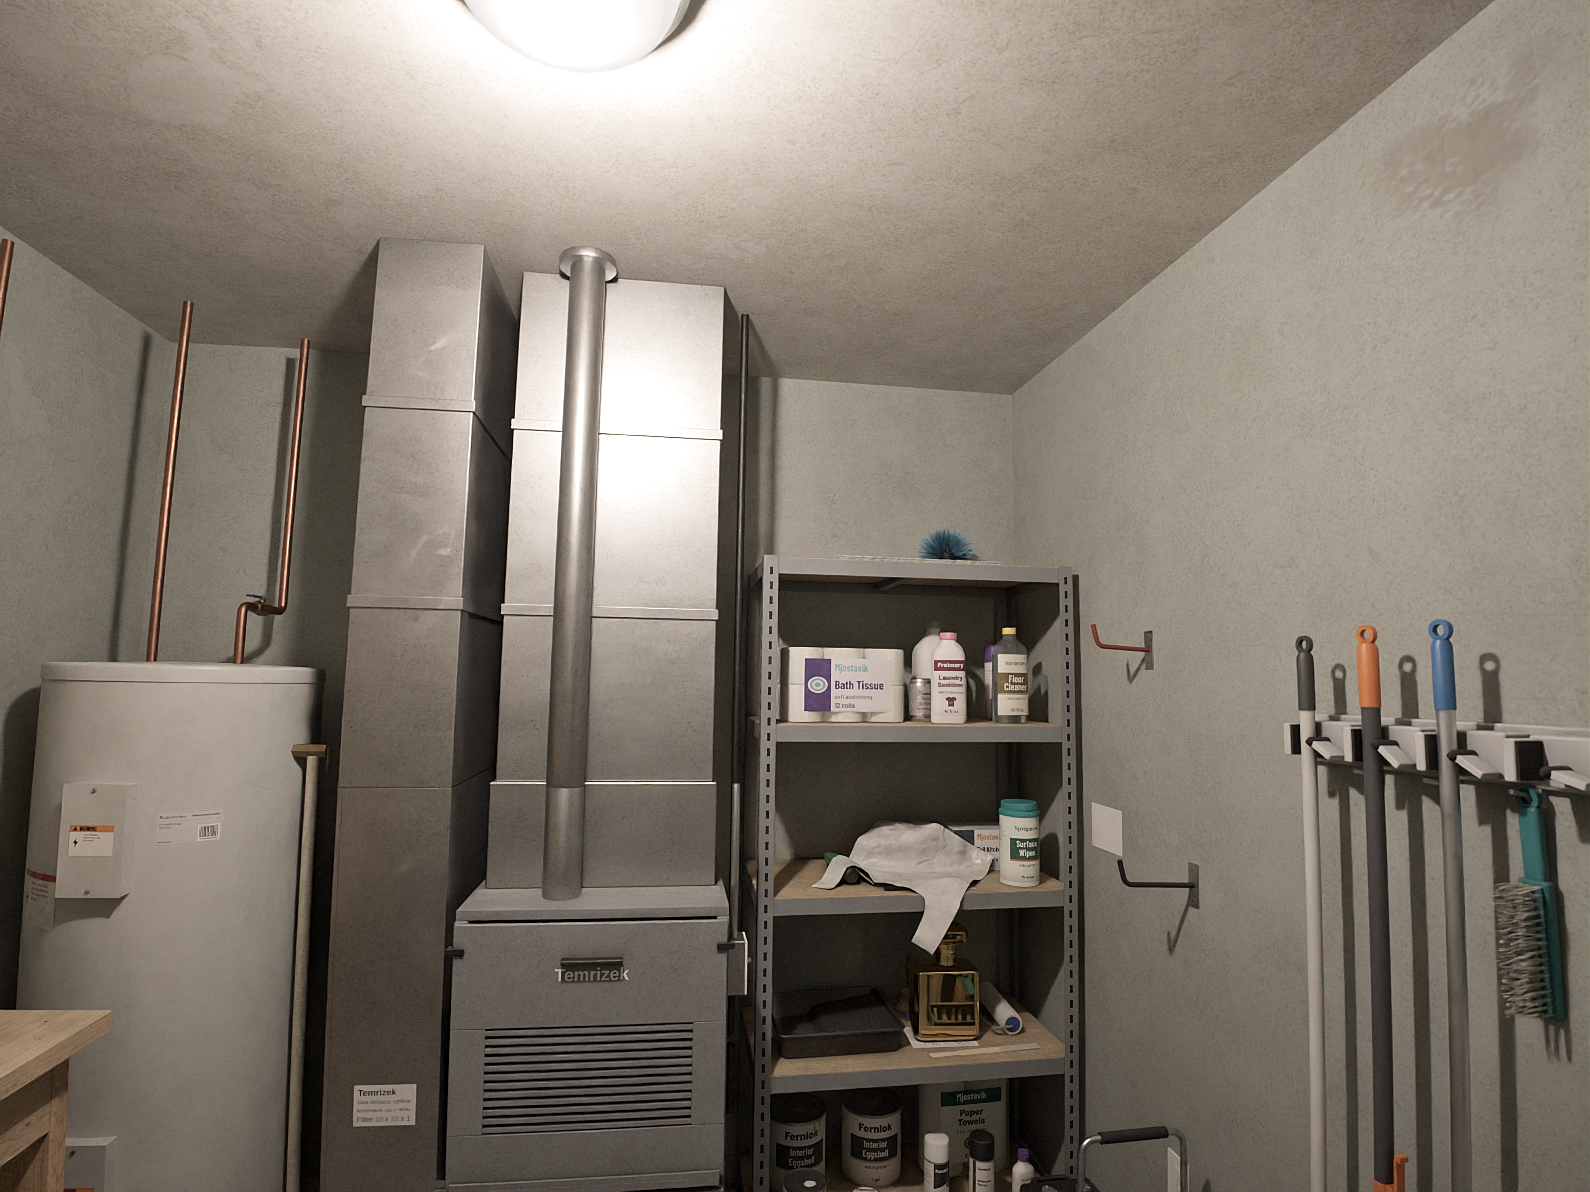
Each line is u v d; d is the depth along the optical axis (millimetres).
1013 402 2599
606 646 1788
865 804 2409
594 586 1798
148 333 2146
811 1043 1969
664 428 1852
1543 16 965
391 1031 1545
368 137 1374
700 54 1184
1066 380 2244
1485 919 1024
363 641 1611
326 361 2309
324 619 2239
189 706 1609
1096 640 1795
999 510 2567
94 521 1966
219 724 1643
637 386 1857
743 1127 2248
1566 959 921
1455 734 1009
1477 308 1061
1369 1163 1176
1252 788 1473
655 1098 1521
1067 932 2014
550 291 1850
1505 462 1021
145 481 2162
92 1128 1474
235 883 1649
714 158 1432
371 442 1652
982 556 2542
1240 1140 1454
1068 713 2073
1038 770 2346
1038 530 2395
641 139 1381
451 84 1247
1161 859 1741
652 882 1742
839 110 1302
